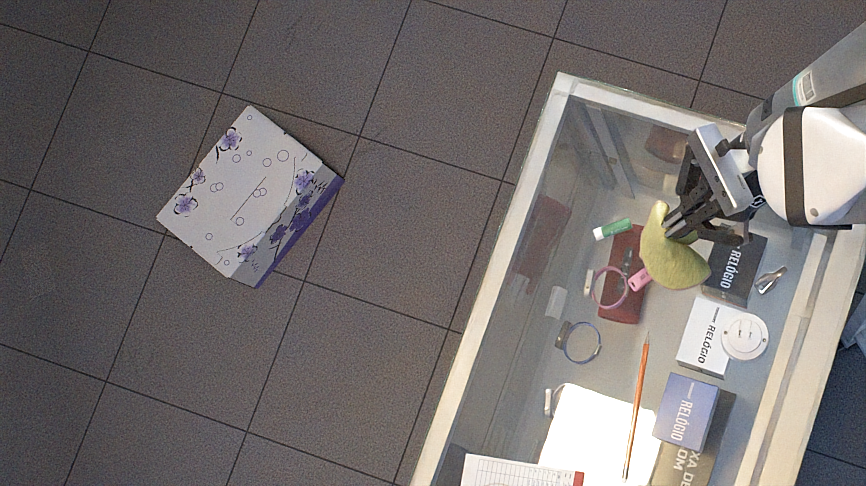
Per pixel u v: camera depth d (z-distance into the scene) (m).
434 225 2.549
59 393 2.554
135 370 2.549
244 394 2.519
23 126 2.673
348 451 2.478
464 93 2.597
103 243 2.606
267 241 2.454
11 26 2.719
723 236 1.263
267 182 2.444
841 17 2.554
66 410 2.546
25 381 2.565
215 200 2.443
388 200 2.568
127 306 2.576
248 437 2.501
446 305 2.516
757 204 1.226
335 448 2.481
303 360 2.521
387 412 2.486
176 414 2.524
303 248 2.565
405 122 2.596
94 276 2.595
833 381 2.418
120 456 2.518
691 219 1.289
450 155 2.574
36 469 2.529
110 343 2.564
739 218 1.246
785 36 2.557
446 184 2.563
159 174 2.624
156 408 2.530
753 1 2.577
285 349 2.529
